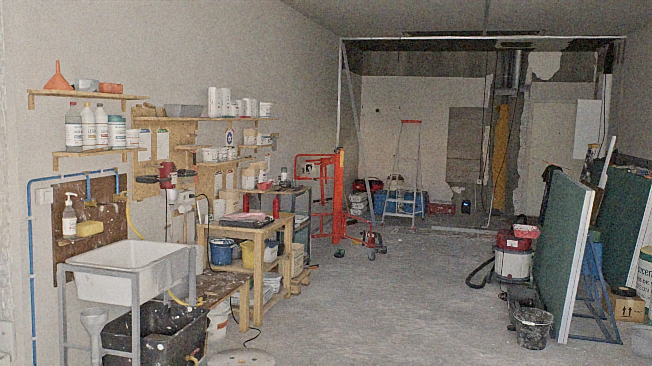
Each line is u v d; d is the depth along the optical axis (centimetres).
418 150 855.0
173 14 387.9
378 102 1030.9
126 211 332.8
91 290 291.9
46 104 278.3
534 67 952.5
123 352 284.1
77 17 295.9
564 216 466.6
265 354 334.7
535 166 969.9
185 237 409.7
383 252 675.5
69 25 290.5
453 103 995.1
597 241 588.6
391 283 557.6
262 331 424.6
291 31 632.4
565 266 430.5
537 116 960.0
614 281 559.3
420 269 612.5
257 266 427.0
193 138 419.5
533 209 978.6
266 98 569.9
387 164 1039.1
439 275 591.5
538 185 972.0
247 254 438.2
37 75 271.5
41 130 276.2
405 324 448.4
